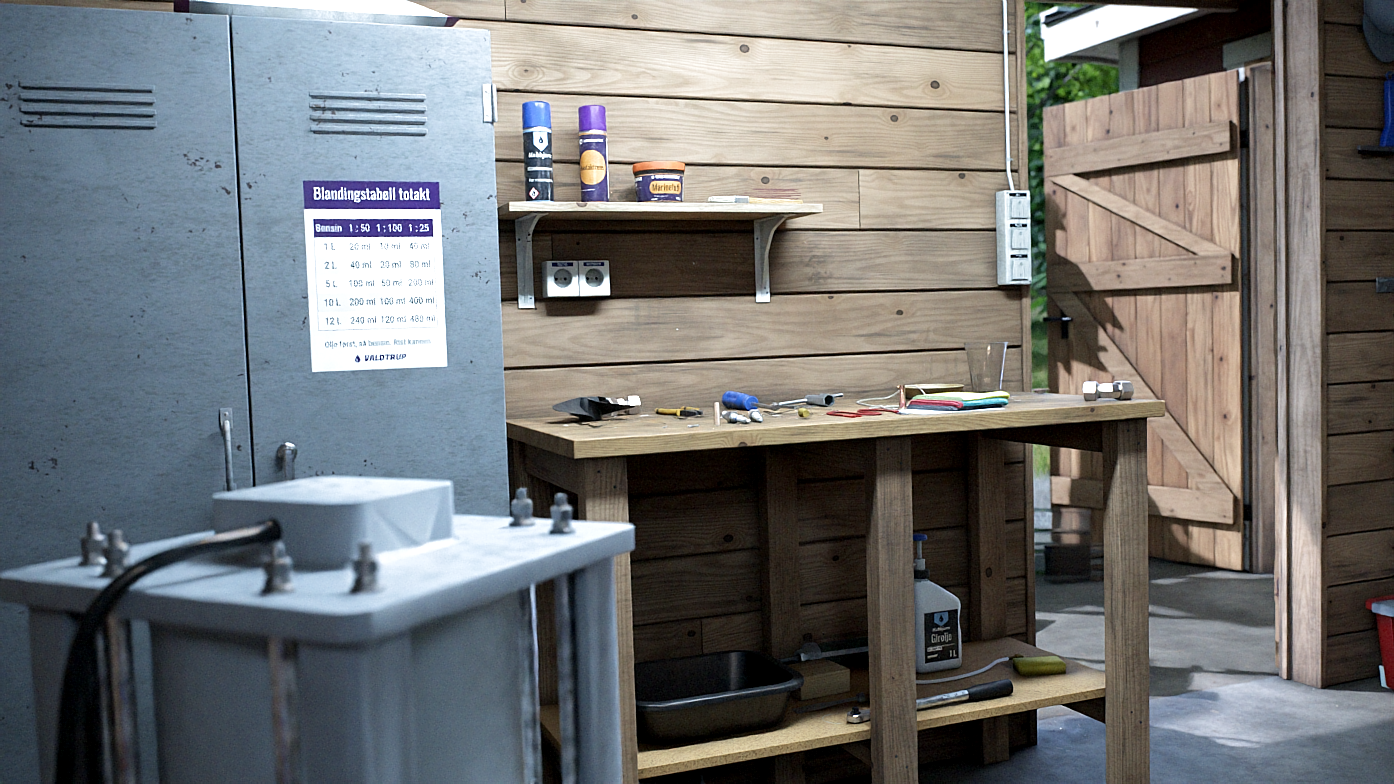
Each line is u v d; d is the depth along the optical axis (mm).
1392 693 3244
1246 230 4739
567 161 2476
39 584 1060
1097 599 4455
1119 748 2389
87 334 1759
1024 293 2889
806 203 2675
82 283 1754
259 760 1019
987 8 2826
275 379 1858
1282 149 3318
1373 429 3346
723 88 2591
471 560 1095
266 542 1097
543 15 2441
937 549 2835
